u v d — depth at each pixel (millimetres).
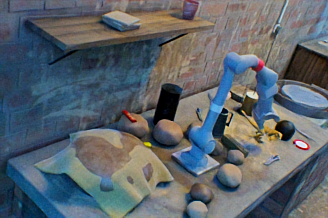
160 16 1675
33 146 1577
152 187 1455
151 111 2030
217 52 2338
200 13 2008
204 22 1751
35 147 1588
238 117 2197
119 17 1421
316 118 2549
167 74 2048
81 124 1728
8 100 1382
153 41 1831
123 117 1768
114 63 1697
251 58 1528
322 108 2591
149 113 2007
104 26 1401
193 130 1675
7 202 1626
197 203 1420
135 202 1362
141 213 1389
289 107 2565
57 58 1455
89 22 1400
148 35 1450
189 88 2291
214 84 2510
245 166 1792
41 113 1522
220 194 1579
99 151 1425
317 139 2185
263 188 1681
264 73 1633
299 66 3312
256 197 1618
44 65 1423
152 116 1988
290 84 2877
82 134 1518
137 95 1941
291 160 1931
